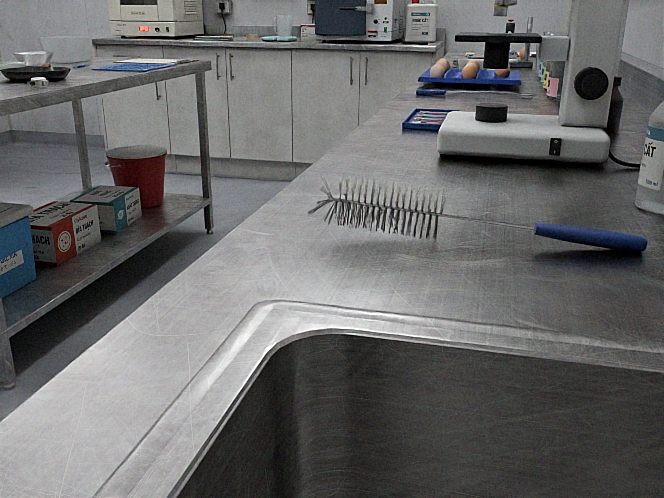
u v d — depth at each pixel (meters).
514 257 0.646
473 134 1.033
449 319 0.509
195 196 3.415
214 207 3.921
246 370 0.439
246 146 4.427
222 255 0.646
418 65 3.981
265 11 4.735
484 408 0.485
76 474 0.345
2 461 0.354
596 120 1.040
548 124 1.073
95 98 5.297
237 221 3.673
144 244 2.782
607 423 0.466
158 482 0.336
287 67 4.179
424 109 1.481
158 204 3.254
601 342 0.477
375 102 4.119
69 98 2.159
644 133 1.279
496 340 0.481
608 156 1.082
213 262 0.628
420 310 0.533
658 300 0.554
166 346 0.474
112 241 2.765
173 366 0.448
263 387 0.450
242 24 4.807
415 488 0.518
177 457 0.355
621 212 0.789
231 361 0.450
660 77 1.499
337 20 4.022
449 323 0.503
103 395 0.414
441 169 0.988
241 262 0.629
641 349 0.469
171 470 0.345
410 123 1.304
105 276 2.924
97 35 5.110
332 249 0.663
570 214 0.780
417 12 4.178
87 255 2.610
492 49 1.055
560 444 0.478
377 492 0.527
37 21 5.193
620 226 0.739
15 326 2.050
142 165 3.108
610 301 0.551
